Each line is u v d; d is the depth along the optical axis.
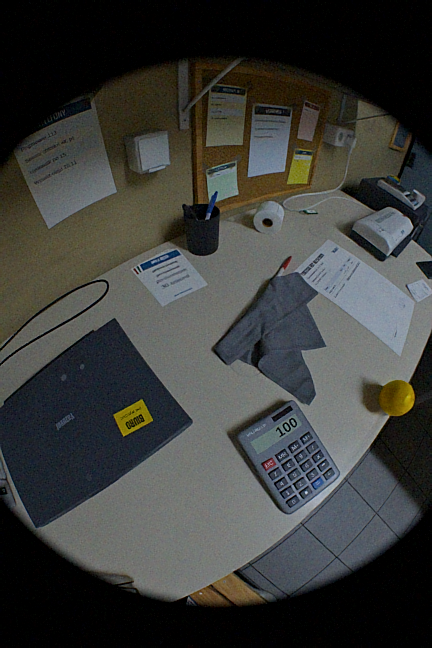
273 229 0.533
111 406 0.297
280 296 0.428
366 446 0.289
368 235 0.519
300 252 0.520
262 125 0.400
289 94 0.345
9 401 0.279
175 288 0.443
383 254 0.510
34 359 0.352
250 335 0.384
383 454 0.905
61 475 0.232
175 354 0.372
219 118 0.339
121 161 0.319
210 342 0.385
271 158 0.501
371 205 0.759
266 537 0.224
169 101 0.268
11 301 0.346
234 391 0.342
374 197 0.723
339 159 0.675
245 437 0.288
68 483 0.228
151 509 0.243
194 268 0.474
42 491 0.212
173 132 0.329
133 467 0.263
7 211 0.233
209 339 0.388
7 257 0.286
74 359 0.332
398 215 0.587
